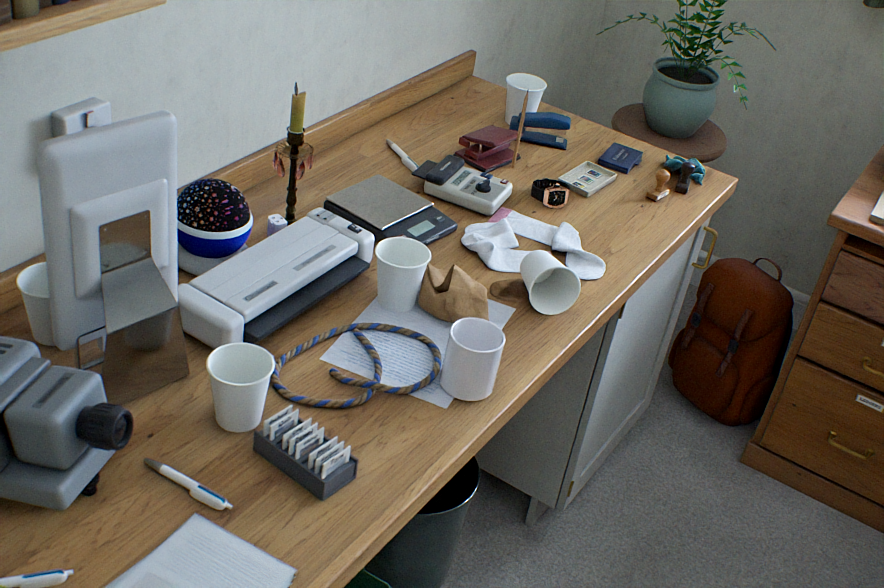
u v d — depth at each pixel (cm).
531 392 164.3
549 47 292.8
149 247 140.1
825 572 243.6
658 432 275.7
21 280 151.2
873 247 232.7
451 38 243.6
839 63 284.9
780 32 289.9
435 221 193.8
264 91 192.8
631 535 244.6
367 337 166.0
